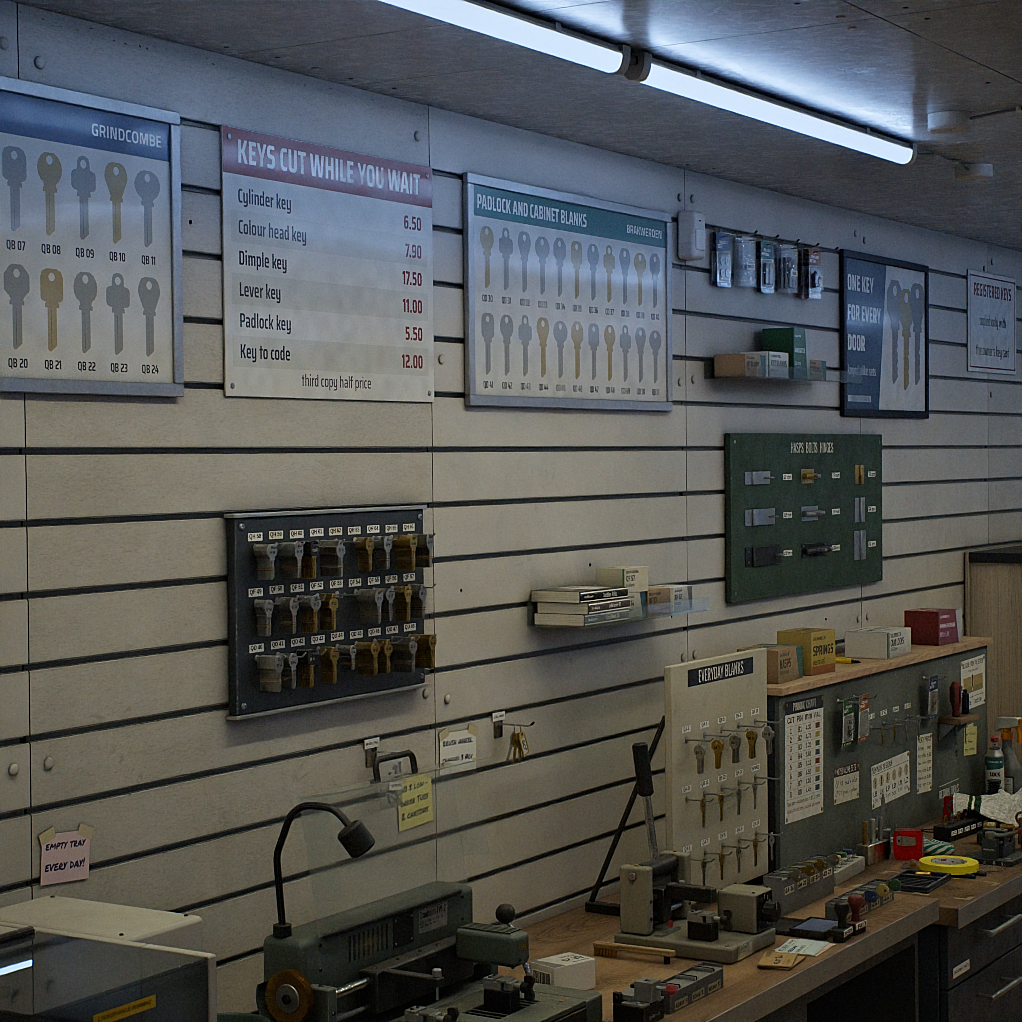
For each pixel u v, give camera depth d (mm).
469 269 3776
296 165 3351
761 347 4878
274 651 3287
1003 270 6360
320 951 3025
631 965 3676
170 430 3103
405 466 3629
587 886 4189
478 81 3447
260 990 2981
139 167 3030
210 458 3181
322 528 3391
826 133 3809
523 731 3878
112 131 2981
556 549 4096
